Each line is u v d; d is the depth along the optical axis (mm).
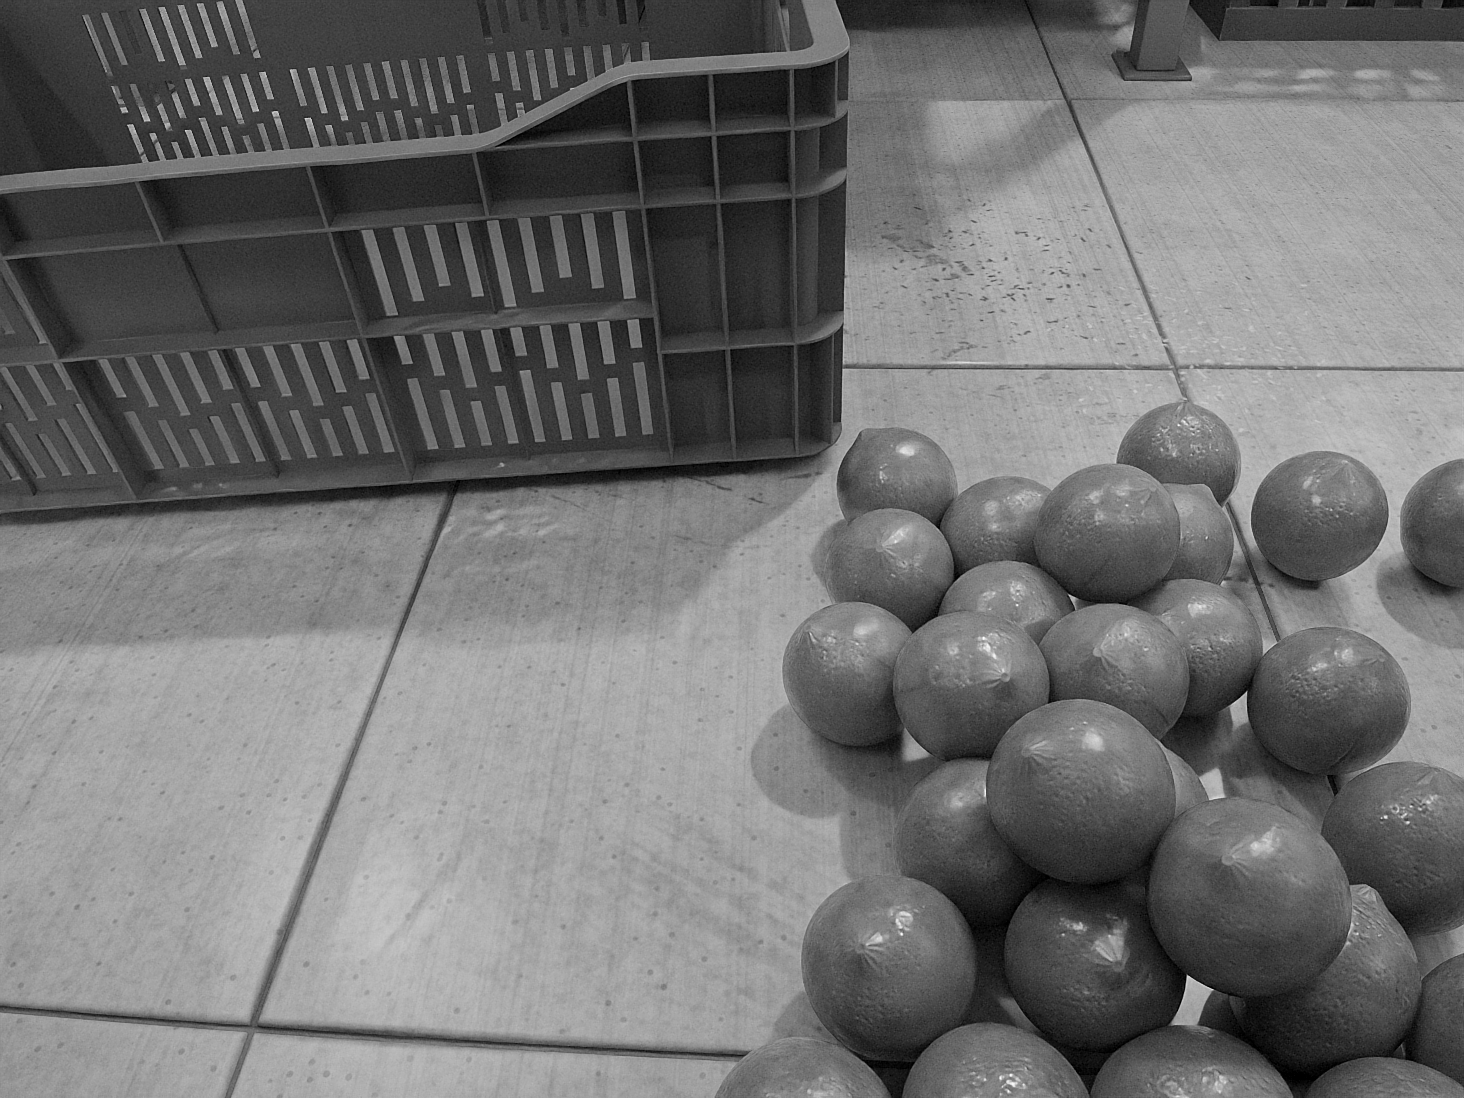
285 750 458
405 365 525
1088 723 322
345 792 441
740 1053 361
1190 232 742
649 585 520
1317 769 404
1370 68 948
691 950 386
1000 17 1074
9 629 517
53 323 493
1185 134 857
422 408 603
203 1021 376
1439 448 566
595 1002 374
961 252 734
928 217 772
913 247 742
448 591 523
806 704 420
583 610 510
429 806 435
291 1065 362
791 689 425
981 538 469
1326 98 902
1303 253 716
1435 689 453
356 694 478
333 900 406
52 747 463
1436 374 613
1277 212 759
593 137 441
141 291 489
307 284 492
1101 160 828
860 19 1084
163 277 485
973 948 335
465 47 773
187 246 475
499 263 718
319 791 442
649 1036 364
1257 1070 296
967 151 849
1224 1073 293
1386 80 927
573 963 384
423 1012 373
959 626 384
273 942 394
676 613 506
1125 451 510
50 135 797
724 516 553
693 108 445
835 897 343
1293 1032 319
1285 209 761
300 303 498
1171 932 304
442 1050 364
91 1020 376
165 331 504
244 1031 373
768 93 442
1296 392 606
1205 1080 292
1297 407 596
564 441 563
